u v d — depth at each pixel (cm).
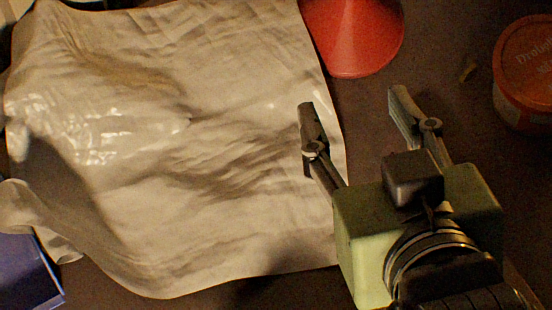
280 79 121.2
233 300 114.3
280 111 121.7
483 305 65.3
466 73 121.0
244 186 116.6
